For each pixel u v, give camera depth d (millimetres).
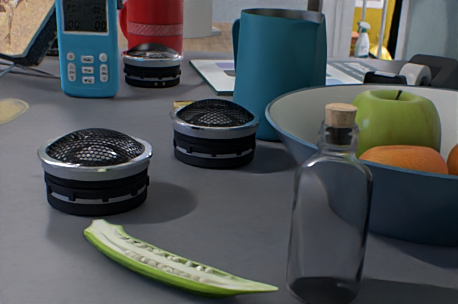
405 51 1238
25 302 312
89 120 617
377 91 474
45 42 706
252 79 568
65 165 392
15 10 735
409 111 436
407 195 353
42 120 608
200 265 333
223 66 881
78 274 340
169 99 712
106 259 357
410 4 1204
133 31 886
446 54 1021
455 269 368
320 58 571
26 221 398
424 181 337
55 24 710
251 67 565
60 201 408
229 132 493
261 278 346
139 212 420
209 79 795
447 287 348
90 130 421
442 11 1046
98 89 693
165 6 867
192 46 1165
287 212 433
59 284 329
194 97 728
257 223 413
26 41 696
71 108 654
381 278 354
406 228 383
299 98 498
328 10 2221
